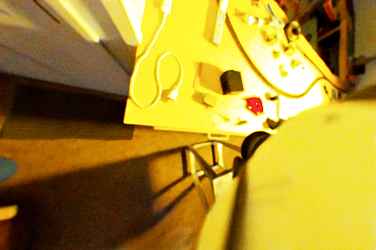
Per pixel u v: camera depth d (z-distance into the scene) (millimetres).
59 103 806
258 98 570
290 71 793
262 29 619
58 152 805
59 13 228
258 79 597
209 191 1477
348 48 1956
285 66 755
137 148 1058
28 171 738
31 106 743
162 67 343
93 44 315
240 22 527
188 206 1322
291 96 785
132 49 330
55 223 796
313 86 1034
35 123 751
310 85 984
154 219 1130
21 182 723
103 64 458
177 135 1259
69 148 833
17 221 624
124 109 1004
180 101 372
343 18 1922
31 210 684
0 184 684
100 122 921
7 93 699
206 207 741
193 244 1352
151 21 328
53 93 791
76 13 235
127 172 1016
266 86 635
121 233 991
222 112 466
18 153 718
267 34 644
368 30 2166
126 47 334
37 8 237
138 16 288
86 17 245
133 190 1039
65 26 264
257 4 576
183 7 380
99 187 918
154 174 1133
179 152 1270
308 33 2333
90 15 240
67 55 432
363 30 2227
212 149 1507
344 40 1899
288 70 777
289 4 1705
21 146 724
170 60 356
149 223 1106
